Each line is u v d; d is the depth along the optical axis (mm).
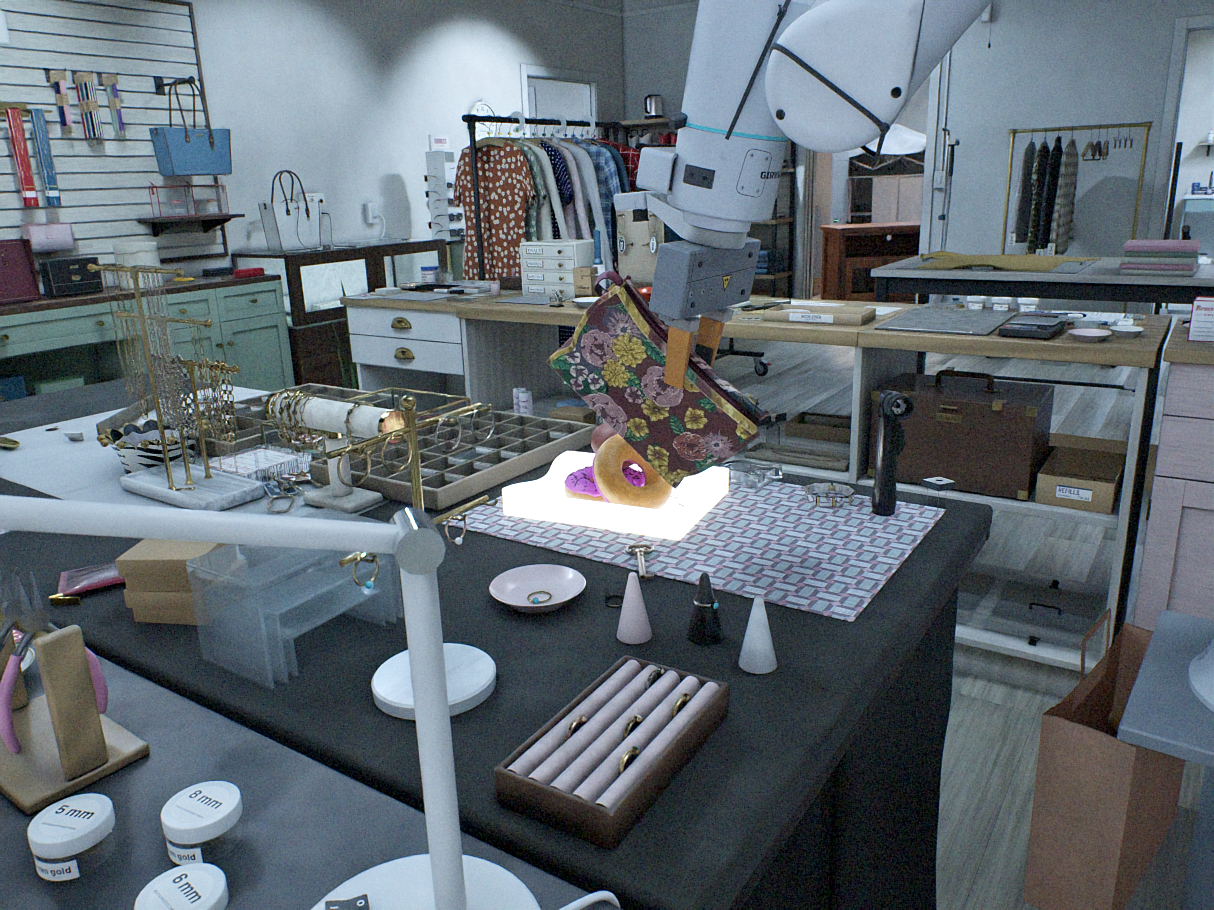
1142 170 5737
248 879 542
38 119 4070
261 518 381
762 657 745
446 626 846
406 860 519
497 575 952
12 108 3986
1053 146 6321
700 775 623
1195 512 2022
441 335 3181
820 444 2752
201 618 862
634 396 930
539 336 3402
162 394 1177
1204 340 1967
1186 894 747
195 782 633
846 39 617
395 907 486
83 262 4131
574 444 1358
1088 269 3622
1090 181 6250
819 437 2794
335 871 546
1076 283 3507
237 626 860
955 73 6549
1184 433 1989
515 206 3892
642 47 7855
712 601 794
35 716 703
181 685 769
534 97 8583
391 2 5790
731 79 759
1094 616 2447
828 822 1258
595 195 4113
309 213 5104
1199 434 1974
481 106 6548
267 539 380
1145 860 1707
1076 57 6117
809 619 835
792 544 1001
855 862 1331
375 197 5886
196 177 4841
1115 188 6178
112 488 1278
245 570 923
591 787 574
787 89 640
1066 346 2045
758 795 601
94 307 4072
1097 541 3229
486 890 495
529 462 1273
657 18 7713
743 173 787
